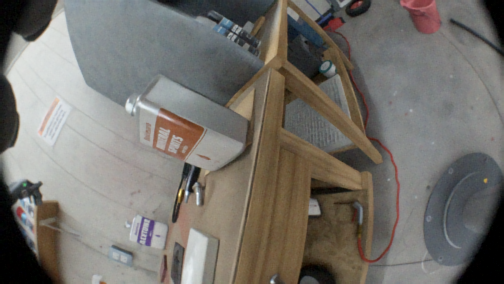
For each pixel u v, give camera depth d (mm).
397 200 494
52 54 298
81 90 460
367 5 1114
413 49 644
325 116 440
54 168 258
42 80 249
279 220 211
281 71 334
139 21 235
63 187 269
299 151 389
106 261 256
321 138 777
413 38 644
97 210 359
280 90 267
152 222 429
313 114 911
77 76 448
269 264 167
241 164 205
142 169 581
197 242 162
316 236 612
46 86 277
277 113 238
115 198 444
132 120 624
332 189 891
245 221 143
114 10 197
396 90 739
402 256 295
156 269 391
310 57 943
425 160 447
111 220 385
